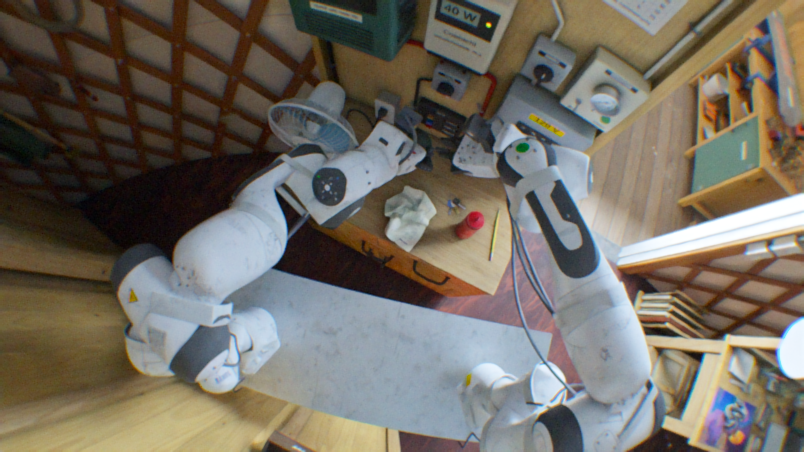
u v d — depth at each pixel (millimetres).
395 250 1257
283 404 1375
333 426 1419
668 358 1690
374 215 1150
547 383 672
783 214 832
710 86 2116
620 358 348
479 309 2003
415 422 1000
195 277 385
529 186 485
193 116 1588
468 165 719
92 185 1919
